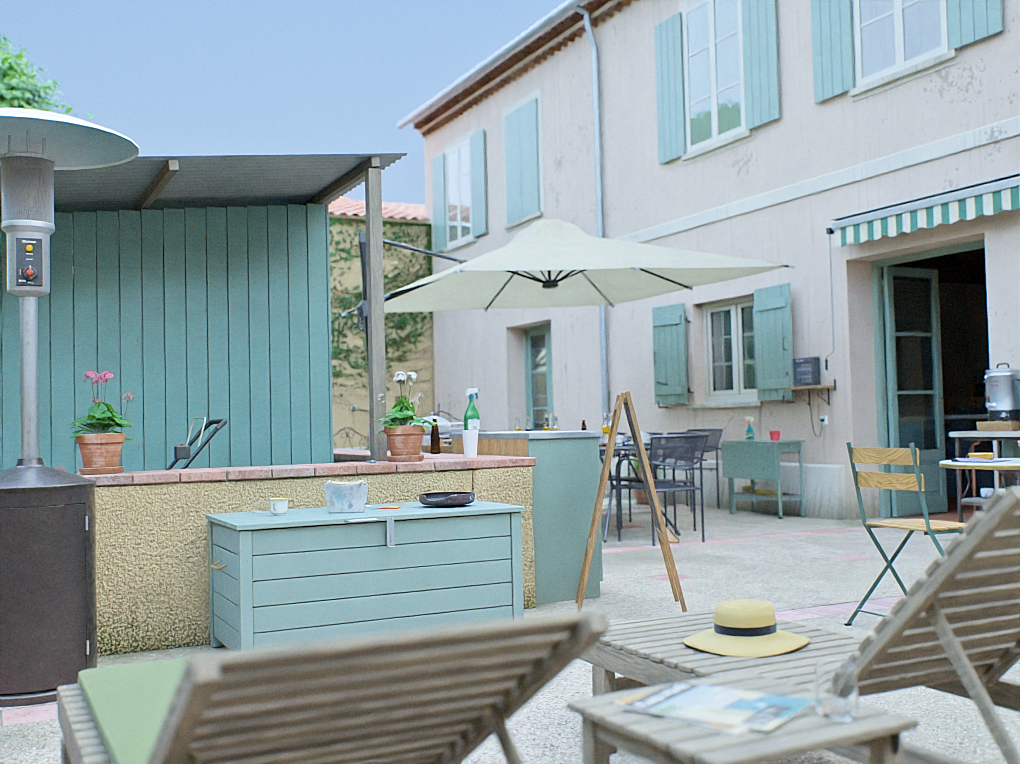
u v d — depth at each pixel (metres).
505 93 16.028
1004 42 8.308
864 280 9.913
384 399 5.699
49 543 3.906
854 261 9.870
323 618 4.412
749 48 10.929
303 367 6.506
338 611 4.441
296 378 6.484
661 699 1.982
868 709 1.918
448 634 1.401
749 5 10.932
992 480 11.377
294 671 1.365
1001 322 8.346
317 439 6.524
